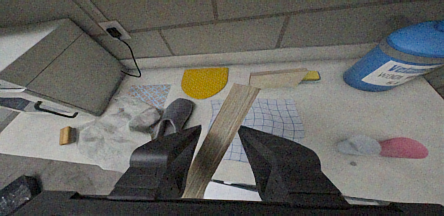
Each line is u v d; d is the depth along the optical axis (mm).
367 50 522
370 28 460
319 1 398
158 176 64
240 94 115
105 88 649
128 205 53
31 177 1431
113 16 502
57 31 473
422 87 457
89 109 583
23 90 404
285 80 498
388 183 345
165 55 673
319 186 56
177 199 57
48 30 465
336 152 399
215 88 593
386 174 355
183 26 516
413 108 427
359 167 372
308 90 522
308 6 413
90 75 582
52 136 614
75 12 500
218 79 618
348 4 400
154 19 499
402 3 386
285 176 61
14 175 1538
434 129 389
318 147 414
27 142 620
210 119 526
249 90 114
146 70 754
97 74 611
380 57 385
